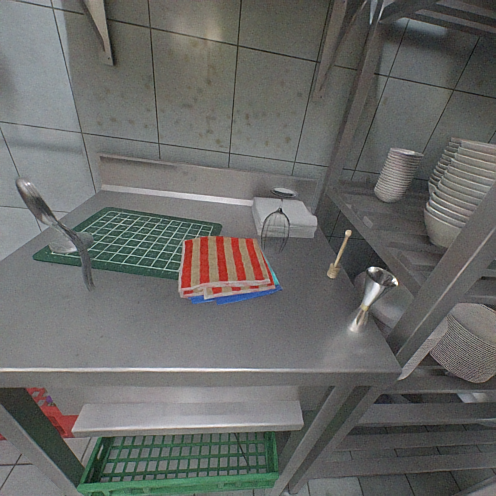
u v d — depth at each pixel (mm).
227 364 297
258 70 581
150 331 320
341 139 643
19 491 722
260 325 355
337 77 602
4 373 258
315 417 451
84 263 335
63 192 705
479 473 933
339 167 684
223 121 636
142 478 641
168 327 329
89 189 706
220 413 376
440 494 862
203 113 622
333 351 336
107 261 419
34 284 357
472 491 503
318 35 554
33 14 499
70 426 788
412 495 849
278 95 613
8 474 749
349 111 608
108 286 375
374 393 442
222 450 724
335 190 658
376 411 549
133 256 441
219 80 586
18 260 393
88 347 289
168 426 352
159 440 722
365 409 478
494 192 256
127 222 537
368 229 487
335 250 903
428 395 983
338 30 539
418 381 628
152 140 648
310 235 604
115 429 340
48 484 743
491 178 334
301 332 355
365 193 653
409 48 581
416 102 647
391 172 557
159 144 654
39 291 347
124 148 653
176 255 462
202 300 376
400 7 446
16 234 766
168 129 636
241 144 671
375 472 765
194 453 709
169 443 720
